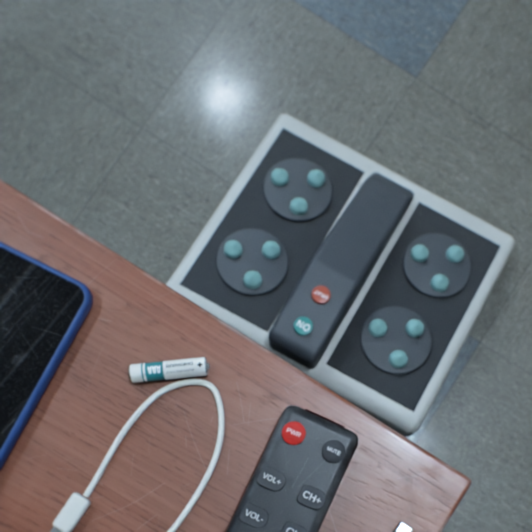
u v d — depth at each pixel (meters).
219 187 1.016
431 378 0.920
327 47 1.042
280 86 1.034
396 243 0.957
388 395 0.907
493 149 1.040
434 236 0.960
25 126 1.011
